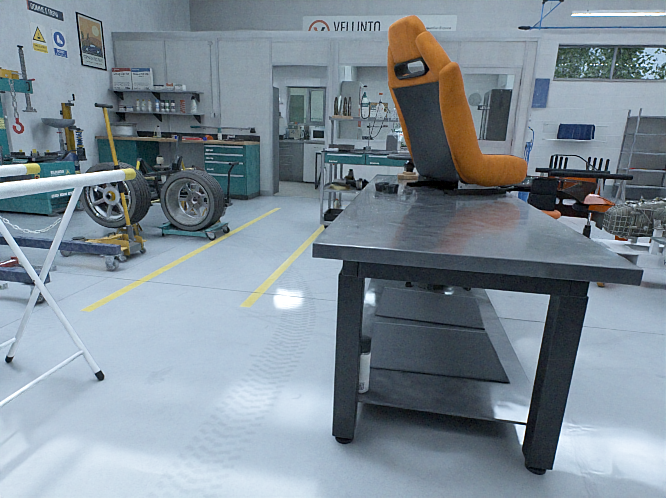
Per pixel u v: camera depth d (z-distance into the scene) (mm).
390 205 1876
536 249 1206
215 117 6992
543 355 1315
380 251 1159
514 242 1280
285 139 9042
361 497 1277
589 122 8459
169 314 2480
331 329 2367
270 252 3831
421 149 2455
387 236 1295
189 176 4088
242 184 6566
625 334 2443
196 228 4217
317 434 1537
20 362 1927
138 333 2238
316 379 1881
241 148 6421
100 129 6919
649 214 3127
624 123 8354
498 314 2656
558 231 1462
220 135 6939
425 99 2196
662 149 8353
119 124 6755
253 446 1467
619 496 1316
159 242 4025
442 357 1827
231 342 2180
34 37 5594
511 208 1919
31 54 5575
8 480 1290
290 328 2361
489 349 1906
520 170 2344
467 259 1122
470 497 1292
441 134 2221
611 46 8180
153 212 5431
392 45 2231
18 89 5109
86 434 1494
